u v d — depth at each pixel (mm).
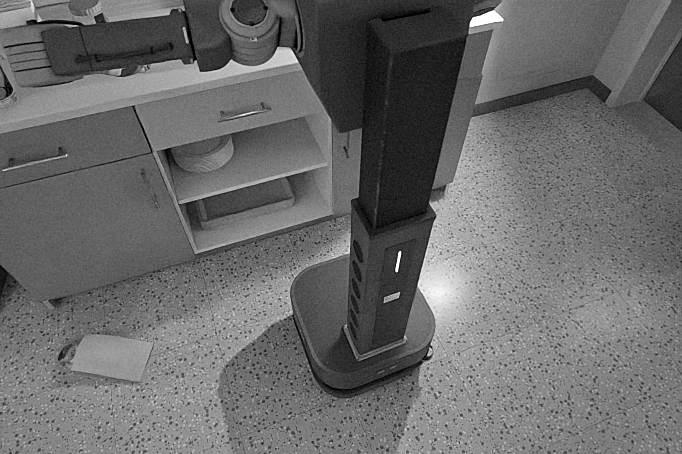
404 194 972
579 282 2020
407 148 866
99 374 1720
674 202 2302
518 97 2685
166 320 1888
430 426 1655
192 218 2066
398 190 953
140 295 1955
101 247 1724
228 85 1416
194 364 1780
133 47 748
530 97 2724
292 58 1443
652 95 2706
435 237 2155
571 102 2763
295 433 1636
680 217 2245
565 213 2251
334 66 800
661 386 1751
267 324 1883
